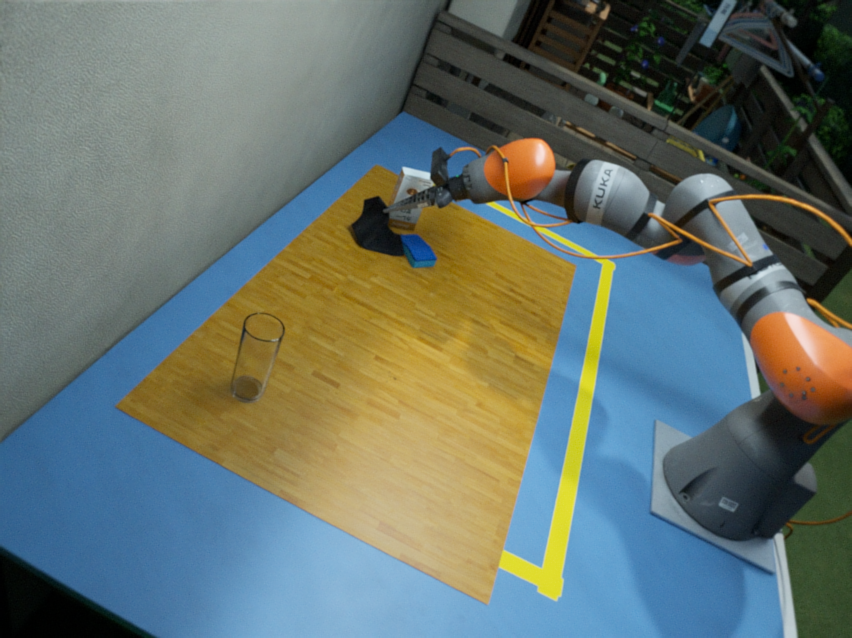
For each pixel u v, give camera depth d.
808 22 9.954
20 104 0.720
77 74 0.788
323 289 1.427
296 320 1.324
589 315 1.749
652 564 1.180
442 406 1.291
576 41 5.507
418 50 2.502
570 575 1.098
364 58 1.898
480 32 2.445
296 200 1.653
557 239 2.013
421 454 1.180
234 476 1.011
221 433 1.060
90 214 0.964
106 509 0.896
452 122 2.662
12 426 1.021
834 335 1.105
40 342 0.992
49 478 0.896
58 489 0.890
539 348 1.553
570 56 5.637
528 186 1.452
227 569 0.897
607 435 1.407
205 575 0.879
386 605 0.942
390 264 1.589
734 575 1.230
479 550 1.070
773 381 1.136
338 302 1.413
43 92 0.747
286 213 1.594
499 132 4.803
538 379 1.464
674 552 1.221
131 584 0.833
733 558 1.263
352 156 1.937
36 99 0.741
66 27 0.730
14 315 0.897
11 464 0.890
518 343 1.537
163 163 1.100
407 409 1.251
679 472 1.330
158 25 0.897
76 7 0.729
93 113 0.856
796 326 1.127
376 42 1.933
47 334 1.001
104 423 0.994
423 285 1.573
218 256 1.556
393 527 1.045
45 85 0.744
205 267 1.510
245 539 0.940
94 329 1.141
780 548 1.338
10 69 0.680
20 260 0.854
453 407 1.300
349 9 1.584
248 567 0.911
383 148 2.050
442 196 1.513
